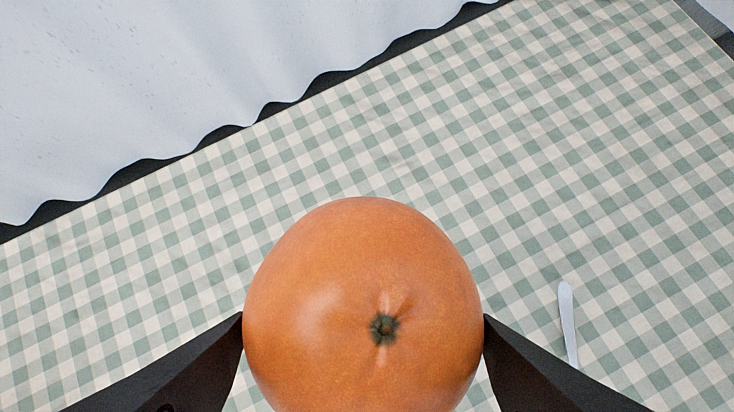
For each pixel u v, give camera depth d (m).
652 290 0.376
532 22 0.479
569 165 0.420
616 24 0.469
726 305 0.367
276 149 0.452
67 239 0.437
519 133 0.436
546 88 0.450
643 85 0.442
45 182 0.396
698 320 0.365
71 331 0.405
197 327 0.397
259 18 0.343
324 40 0.427
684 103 0.432
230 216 0.431
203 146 0.562
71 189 0.423
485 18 0.486
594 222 0.400
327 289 0.093
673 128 0.424
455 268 0.104
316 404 0.091
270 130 0.460
